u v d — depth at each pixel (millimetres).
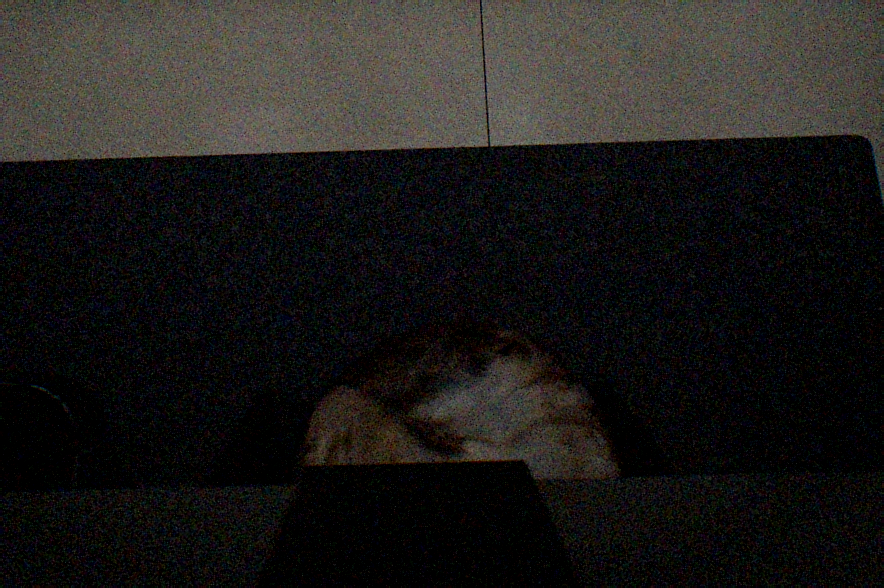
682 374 123
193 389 127
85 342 130
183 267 132
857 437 120
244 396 116
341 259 131
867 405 121
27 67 1109
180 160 138
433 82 1071
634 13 1083
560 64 1068
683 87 1050
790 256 127
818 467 119
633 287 127
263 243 133
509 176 134
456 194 133
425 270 130
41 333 130
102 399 127
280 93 1078
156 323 130
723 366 123
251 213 134
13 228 136
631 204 131
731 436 121
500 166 134
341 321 128
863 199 129
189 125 1072
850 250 127
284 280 131
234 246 133
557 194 132
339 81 1078
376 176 135
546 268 129
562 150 135
